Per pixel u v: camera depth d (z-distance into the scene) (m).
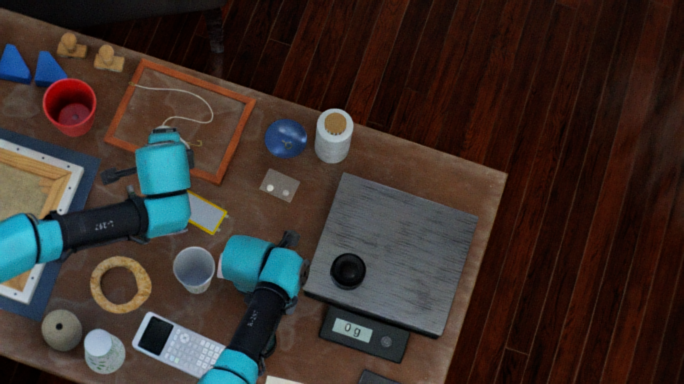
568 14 3.576
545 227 3.363
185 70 2.629
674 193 3.416
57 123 2.472
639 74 3.528
